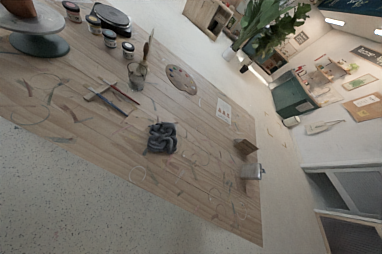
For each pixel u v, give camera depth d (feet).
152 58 2.265
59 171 2.563
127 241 2.588
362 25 8.894
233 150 2.183
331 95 9.642
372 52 8.783
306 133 9.691
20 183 2.226
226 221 1.480
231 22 16.175
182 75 2.476
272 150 7.776
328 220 7.236
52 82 1.235
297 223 5.660
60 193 2.425
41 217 2.170
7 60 1.126
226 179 1.789
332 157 7.532
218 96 2.838
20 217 2.057
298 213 6.058
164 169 1.400
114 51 1.869
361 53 9.413
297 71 14.623
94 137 1.198
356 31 10.188
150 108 1.703
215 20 11.656
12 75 1.093
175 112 1.907
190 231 3.281
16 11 1.000
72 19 1.687
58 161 2.627
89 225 2.422
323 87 10.601
